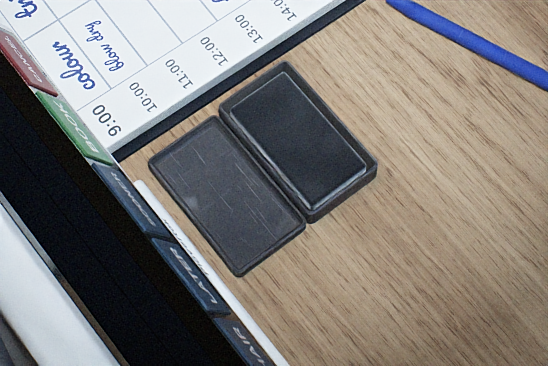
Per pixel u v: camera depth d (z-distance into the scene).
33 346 0.539
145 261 0.666
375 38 0.901
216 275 0.820
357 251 0.834
